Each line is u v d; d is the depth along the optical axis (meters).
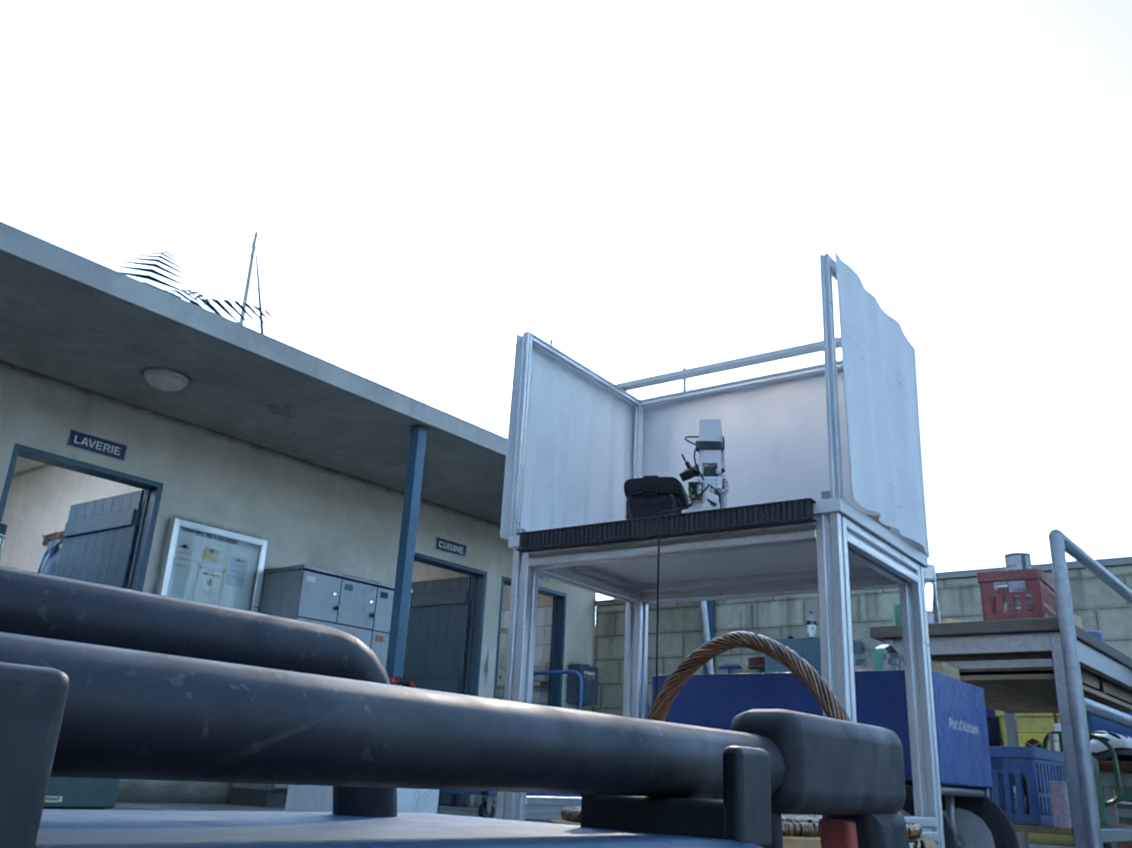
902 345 2.512
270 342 5.885
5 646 0.185
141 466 6.711
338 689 0.242
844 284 2.223
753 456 2.862
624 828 0.356
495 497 8.529
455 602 9.244
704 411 2.998
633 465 3.044
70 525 7.243
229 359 5.892
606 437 2.964
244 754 0.217
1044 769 3.223
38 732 0.162
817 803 0.416
